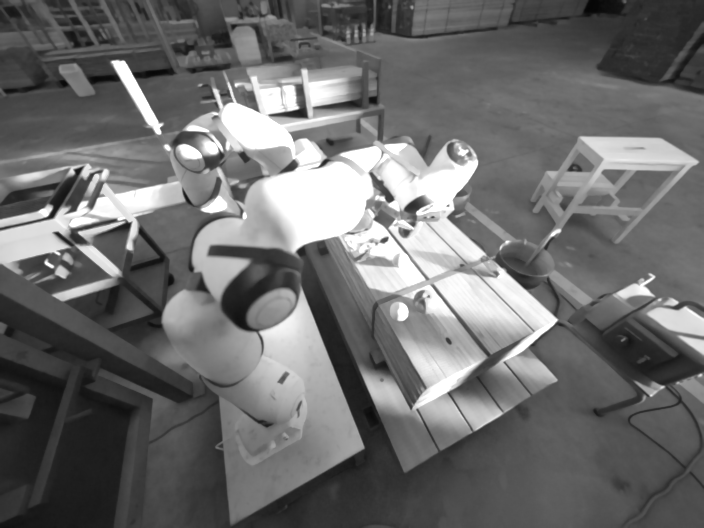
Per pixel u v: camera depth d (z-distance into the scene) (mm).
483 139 3431
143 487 971
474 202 2484
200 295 359
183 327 341
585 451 1175
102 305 1524
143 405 1113
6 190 1186
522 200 2486
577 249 2030
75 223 1584
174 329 342
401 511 1057
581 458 1158
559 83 5071
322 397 844
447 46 8049
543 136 3447
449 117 3996
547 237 1509
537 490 1090
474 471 1137
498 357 910
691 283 1784
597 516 1034
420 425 977
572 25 10500
